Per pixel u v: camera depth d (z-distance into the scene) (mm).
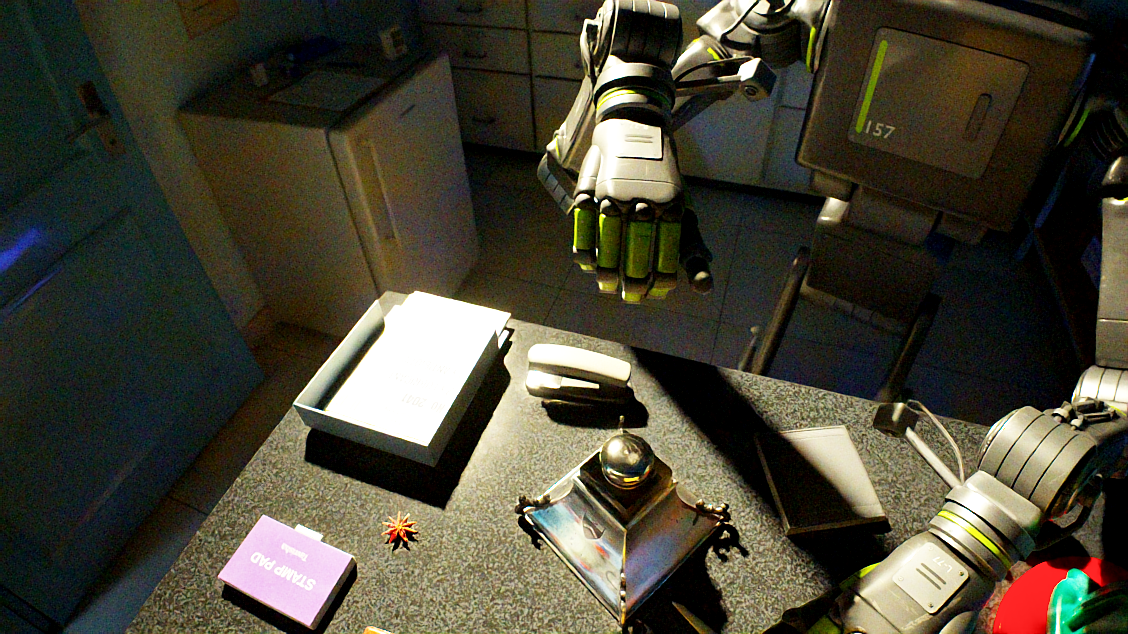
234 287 1889
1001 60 556
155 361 1493
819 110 706
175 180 1585
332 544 547
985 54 562
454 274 2106
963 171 645
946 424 626
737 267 2281
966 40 566
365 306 1831
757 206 2579
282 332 2081
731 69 710
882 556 523
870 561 521
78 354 1274
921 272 891
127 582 1413
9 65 977
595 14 2258
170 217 1445
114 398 1390
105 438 1382
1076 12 573
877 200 776
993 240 2379
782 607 496
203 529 556
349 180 1476
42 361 1188
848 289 1079
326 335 2065
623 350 719
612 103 438
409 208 1727
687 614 489
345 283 1783
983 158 623
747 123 2358
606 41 456
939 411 1761
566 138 644
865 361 1919
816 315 2080
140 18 1358
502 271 2297
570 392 664
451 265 2068
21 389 1148
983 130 606
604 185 401
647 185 397
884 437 618
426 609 503
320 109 1461
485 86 2633
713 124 2409
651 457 478
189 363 1606
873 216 813
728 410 651
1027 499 363
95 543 1387
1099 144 572
